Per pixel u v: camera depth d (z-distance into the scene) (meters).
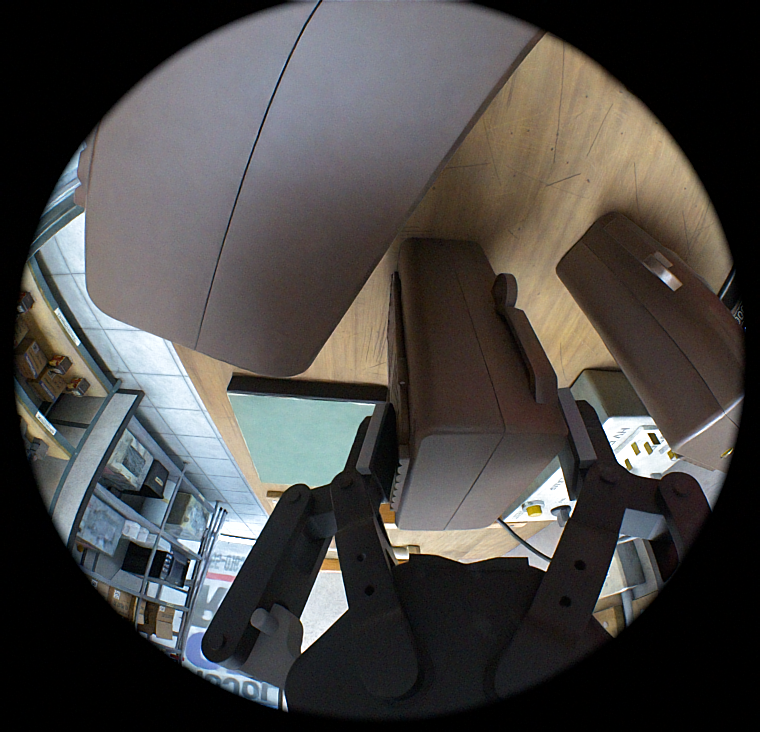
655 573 0.073
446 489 0.127
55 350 1.347
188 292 0.060
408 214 0.051
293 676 0.063
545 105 0.139
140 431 1.850
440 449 0.104
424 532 0.578
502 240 0.192
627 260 0.152
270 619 0.077
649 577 0.348
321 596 1.138
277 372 0.077
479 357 0.118
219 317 0.065
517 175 0.164
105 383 1.564
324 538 0.113
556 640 0.051
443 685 0.055
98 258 0.054
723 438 0.107
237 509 3.133
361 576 0.075
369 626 0.063
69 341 1.307
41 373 1.376
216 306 0.063
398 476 0.125
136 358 1.556
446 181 0.168
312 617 1.083
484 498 0.135
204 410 1.874
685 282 0.122
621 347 0.143
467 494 0.131
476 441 0.100
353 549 0.082
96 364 1.494
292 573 0.094
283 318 0.065
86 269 0.056
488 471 0.116
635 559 0.377
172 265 0.056
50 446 1.239
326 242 0.053
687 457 0.116
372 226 0.051
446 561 0.079
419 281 0.154
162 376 1.655
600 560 0.062
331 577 1.189
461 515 0.151
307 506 0.105
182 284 0.059
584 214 0.177
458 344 0.123
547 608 0.058
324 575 1.192
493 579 0.071
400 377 0.126
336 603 1.124
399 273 0.186
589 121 0.142
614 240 0.163
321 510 0.107
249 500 2.930
